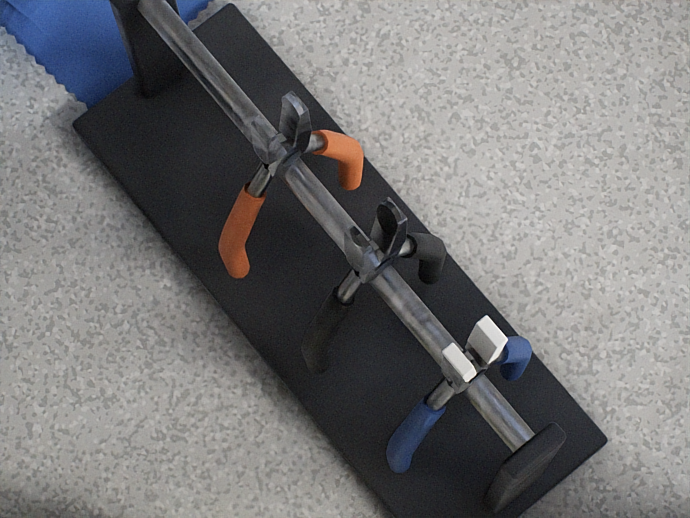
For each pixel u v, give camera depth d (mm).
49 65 794
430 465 744
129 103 782
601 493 748
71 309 770
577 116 787
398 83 791
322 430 750
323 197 670
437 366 753
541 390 750
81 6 801
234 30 789
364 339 756
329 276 763
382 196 771
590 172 781
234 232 699
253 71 785
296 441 755
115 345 766
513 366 714
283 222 769
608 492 748
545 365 761
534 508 747
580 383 759
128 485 752
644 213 776
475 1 800
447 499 740
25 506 750
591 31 796
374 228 635
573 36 795
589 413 756
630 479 749
